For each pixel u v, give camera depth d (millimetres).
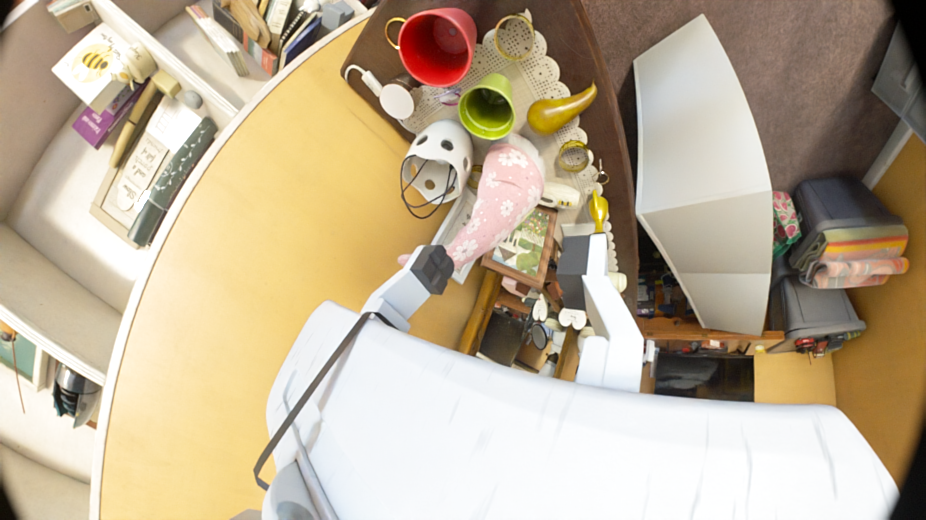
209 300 245
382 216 510
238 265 288
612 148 348
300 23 447
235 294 281
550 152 422
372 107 487
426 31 267
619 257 610
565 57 255
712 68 280
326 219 415
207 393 218
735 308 482
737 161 232
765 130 398
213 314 248
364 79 385
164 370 168
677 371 979
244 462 235
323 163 408
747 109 201
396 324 105
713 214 306
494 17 240
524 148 381
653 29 465
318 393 68
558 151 412
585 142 366
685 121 371
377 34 303
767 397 524
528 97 340
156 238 177
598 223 435
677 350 1136
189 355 207
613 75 715
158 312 174
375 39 312
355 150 460
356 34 438
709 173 297
